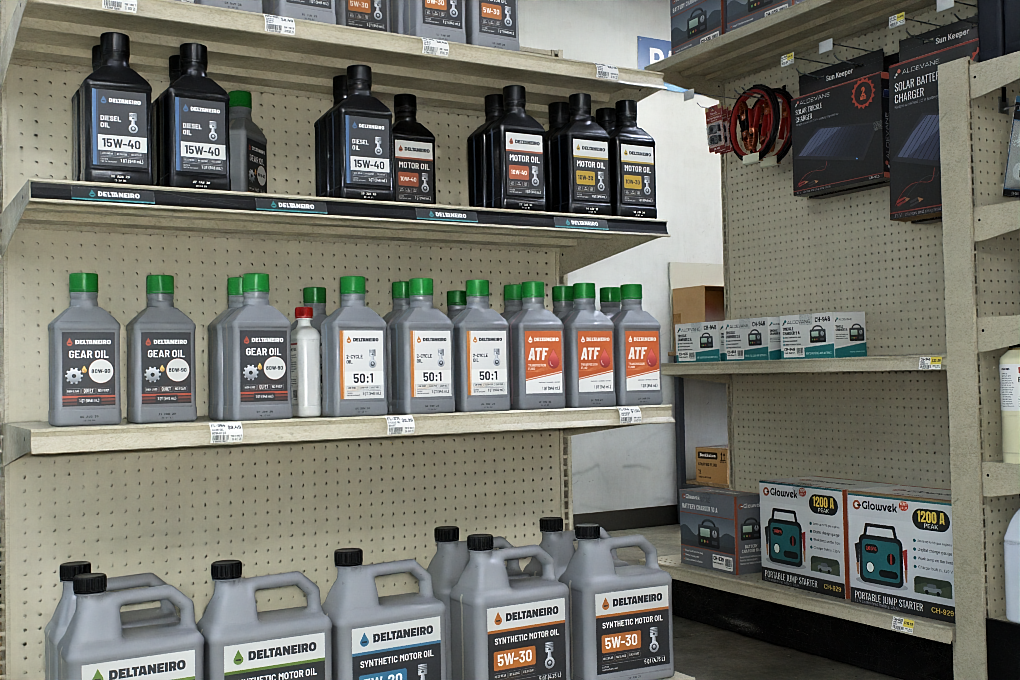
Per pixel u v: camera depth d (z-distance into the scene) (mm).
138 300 2175
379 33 1996
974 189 2586
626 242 2425
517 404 2147
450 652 2165
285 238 2321
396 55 2092
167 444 1781
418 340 2029
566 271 2633
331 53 2121
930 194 2972
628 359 2262
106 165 1770
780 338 3254
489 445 2552
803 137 3412
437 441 2486
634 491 5585
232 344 1865
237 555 2254
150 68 2146
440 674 1989
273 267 2313
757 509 3388
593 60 5554
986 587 2568
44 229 2089
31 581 2062
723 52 3597
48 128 2105
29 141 2088
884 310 3303
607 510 5499
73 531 2101
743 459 3835
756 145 3577
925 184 2987
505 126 2138
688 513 3544
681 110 5822
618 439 5548
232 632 1811
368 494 2400
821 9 3143
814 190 3373
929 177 2976
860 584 2903
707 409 5837
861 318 3084
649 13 5740
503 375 2114
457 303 2371
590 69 2225
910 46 3079
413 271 2472
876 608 2846
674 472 5714
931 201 2968
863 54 3370
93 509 2120
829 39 3176
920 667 2725
